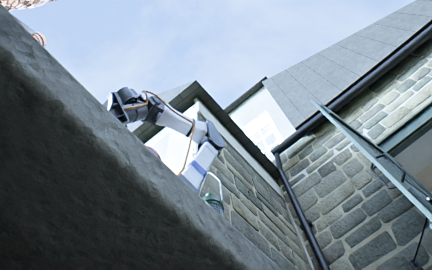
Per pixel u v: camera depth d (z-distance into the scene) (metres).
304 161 2.344
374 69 2.502
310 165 2.273
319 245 1.680
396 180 0.934
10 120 0.243
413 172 1.886
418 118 1.847
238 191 1.519
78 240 0.279
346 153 2.113
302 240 1.797
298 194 2.111
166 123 0.739
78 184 0.263
